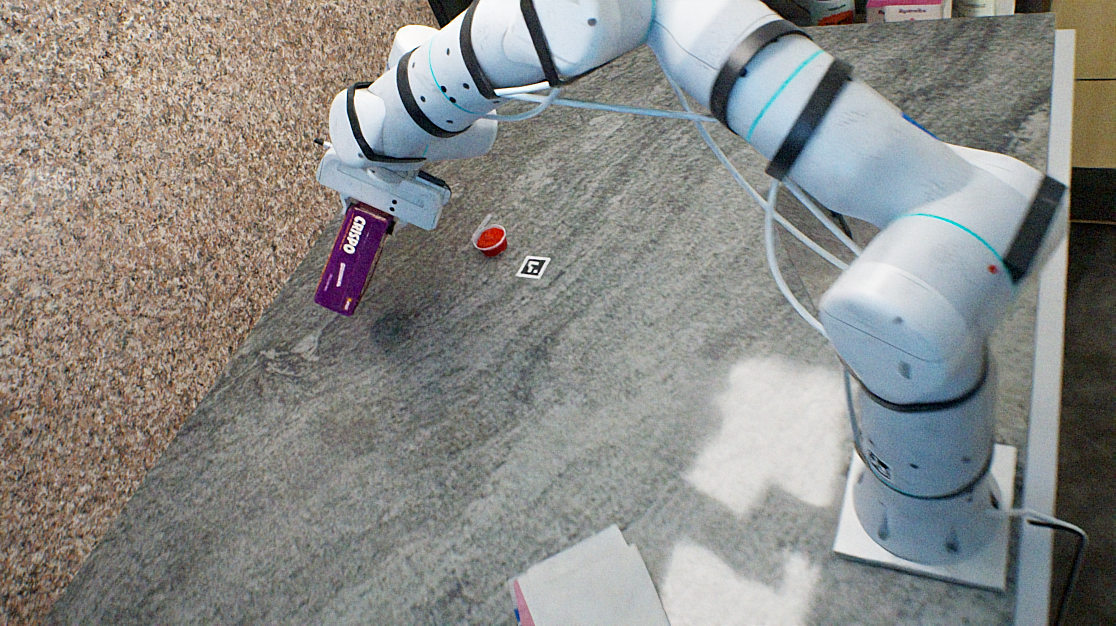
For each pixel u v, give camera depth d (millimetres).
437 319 1442
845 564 948
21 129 1187
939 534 881
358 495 1242
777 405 1114
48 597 1281
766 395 1130
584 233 1468
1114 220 2104
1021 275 653
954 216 668
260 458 1358
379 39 1830
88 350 1306
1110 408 1817
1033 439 976
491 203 1612
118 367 1354
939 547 892
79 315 1288
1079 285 2042
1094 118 1920
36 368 1236
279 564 1204
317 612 1130
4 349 1193
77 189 1268
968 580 882
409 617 1081
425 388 1343
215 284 1507
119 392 1359
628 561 1021
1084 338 1946
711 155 1497
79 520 1316
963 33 1498
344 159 1045
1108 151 1968
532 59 783
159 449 1434
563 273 1417
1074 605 1589
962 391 698
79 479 1310
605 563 1031
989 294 648
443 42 876
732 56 725
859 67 1528
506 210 1582
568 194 1554
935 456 776
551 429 1208
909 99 1428
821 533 981
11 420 1210
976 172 692
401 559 1144
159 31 1364
